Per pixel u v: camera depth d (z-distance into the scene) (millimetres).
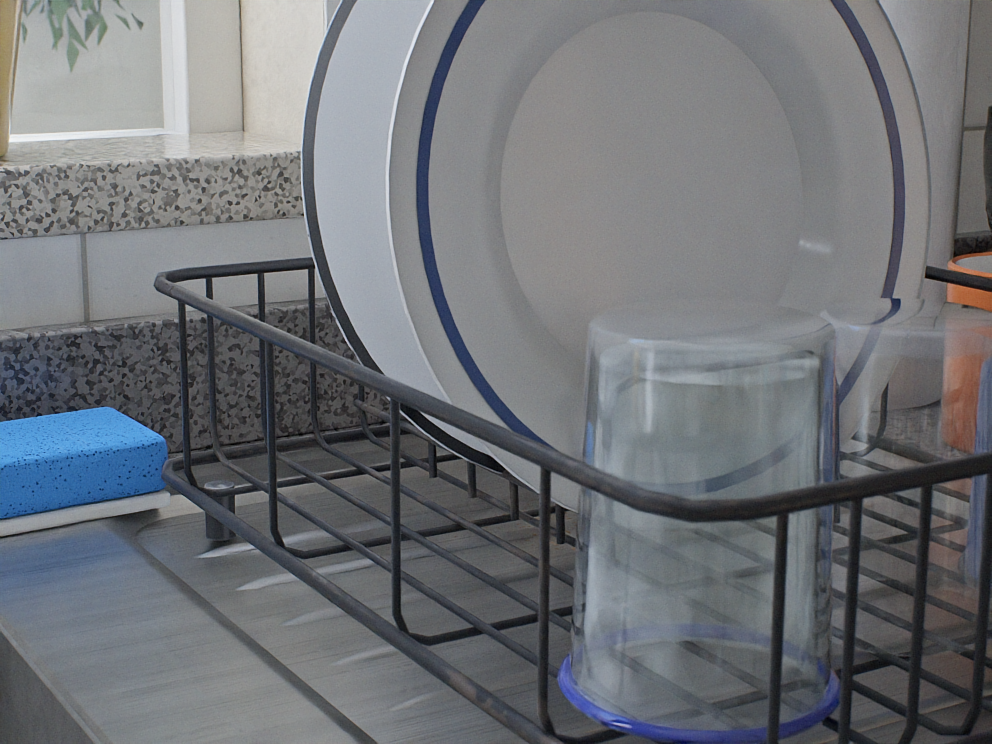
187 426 723
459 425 512
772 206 696
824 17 690
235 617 670
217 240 888
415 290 599
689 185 675
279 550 648
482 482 847
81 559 715
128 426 791
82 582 689
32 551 725
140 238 866
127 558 717
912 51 927
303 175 649
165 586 685
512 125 633
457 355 609
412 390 540
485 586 703
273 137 970
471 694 524
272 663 610
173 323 866
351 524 773
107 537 743
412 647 557
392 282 676
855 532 450
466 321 612
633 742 563
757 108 691
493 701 515
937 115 943
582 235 651
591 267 653
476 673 617
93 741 555
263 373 786
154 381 867
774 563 440
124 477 769
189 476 728
